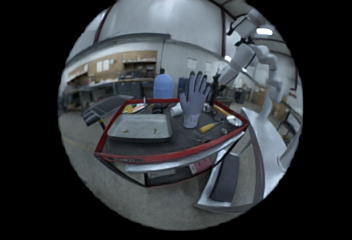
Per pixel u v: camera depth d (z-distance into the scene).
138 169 0.141
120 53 1.570
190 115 0.299
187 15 1.645
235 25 0.132
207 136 0.289
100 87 1.317
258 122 0.387
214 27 2.201
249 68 4.347
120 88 1.572
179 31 2.046
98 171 0.317
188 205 0.316
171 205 0.309
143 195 0.358
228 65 0.271
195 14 1.650
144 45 1.790
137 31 1.547
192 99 0.274
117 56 1.571
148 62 2.053
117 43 1.316
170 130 0.259
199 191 0.487
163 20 1.599
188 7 1.332
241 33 0.138
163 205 0.296
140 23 1.376
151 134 0.250
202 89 0.273
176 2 1.044
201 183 0.590
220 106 0.638
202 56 2.618
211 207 0.135
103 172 0.362
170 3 1.045
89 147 0.516
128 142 0.206
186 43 2.190
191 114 0.298
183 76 2.543
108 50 1.289
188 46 2.270
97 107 0.543
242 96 3.963
